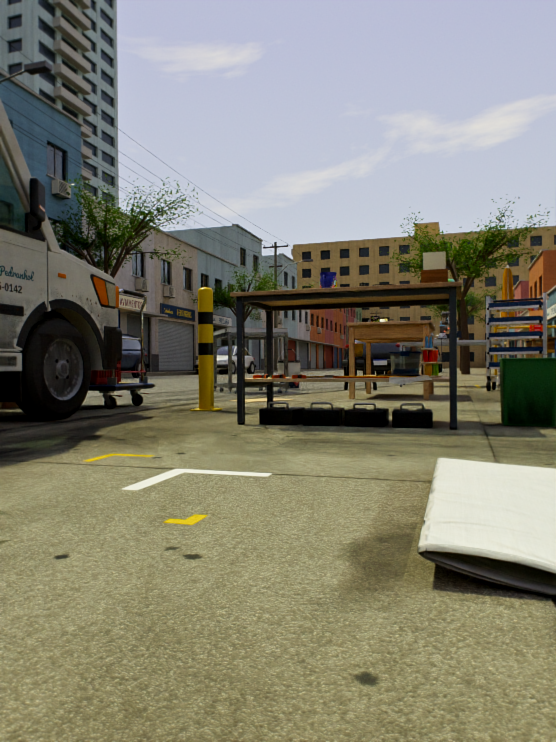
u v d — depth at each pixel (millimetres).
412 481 1556
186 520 1172
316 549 981
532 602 755
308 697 541
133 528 1117
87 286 3713
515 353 7032
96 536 1066
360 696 542
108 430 2898
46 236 3344
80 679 575
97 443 2395
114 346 3987
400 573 862
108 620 710
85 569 891
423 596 777
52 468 1799
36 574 870
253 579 844
